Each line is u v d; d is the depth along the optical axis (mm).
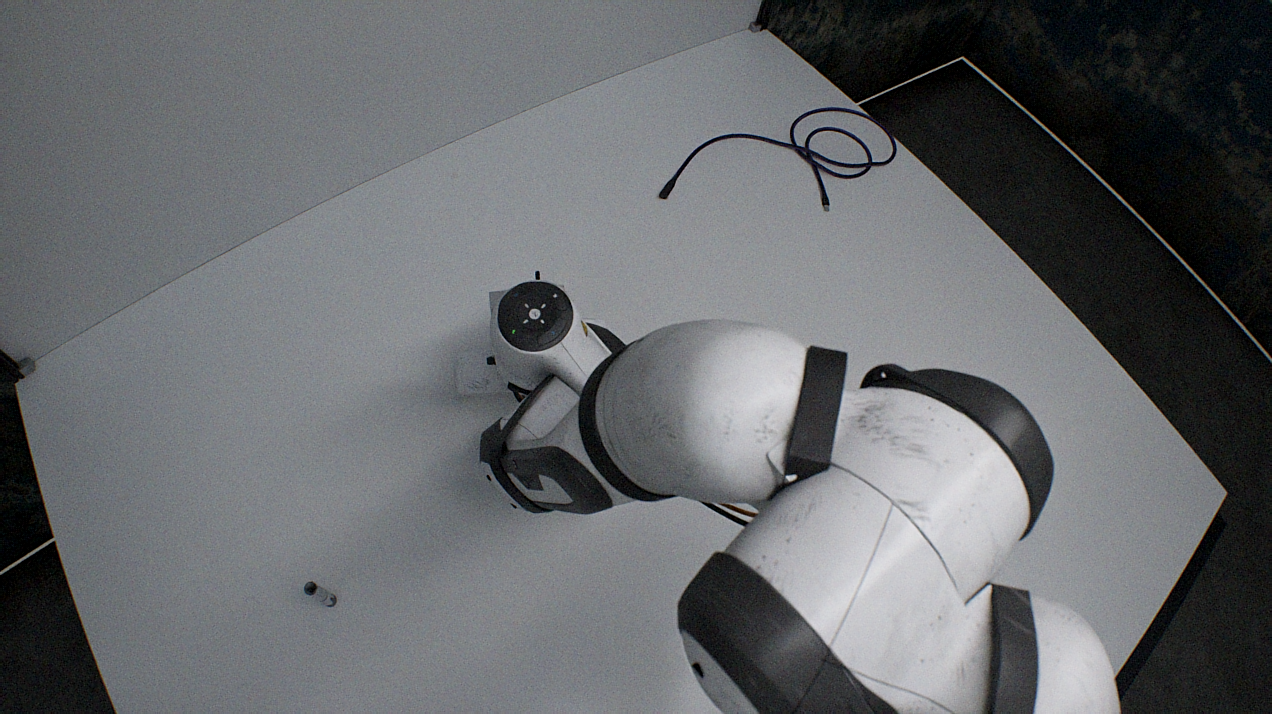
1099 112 2404
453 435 885
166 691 683
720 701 291
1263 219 2026
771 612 275
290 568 777
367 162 1039
